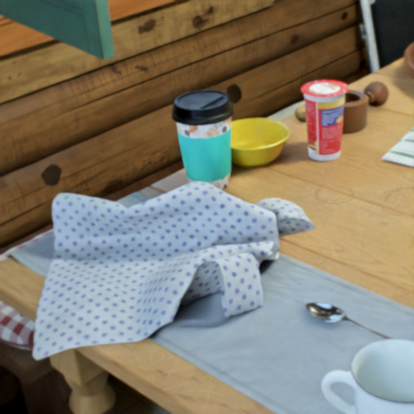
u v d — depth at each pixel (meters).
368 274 0.942
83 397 1.082
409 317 0.859
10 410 1.746
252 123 1.270
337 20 2.228
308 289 0.919
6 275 0.996
